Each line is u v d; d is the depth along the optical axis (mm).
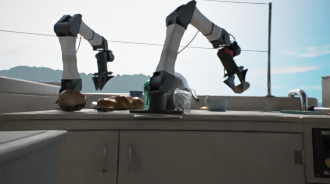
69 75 1291
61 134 532
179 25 1050
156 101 982
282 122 1004
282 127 1001
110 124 967
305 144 1003
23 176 419
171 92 1316
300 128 1005
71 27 1268
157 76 1016
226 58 1221
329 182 1000
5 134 488
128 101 1217
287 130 1002
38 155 464
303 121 996
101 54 1511
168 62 1019
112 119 977
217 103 1348
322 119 999
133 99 1235
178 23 1047
